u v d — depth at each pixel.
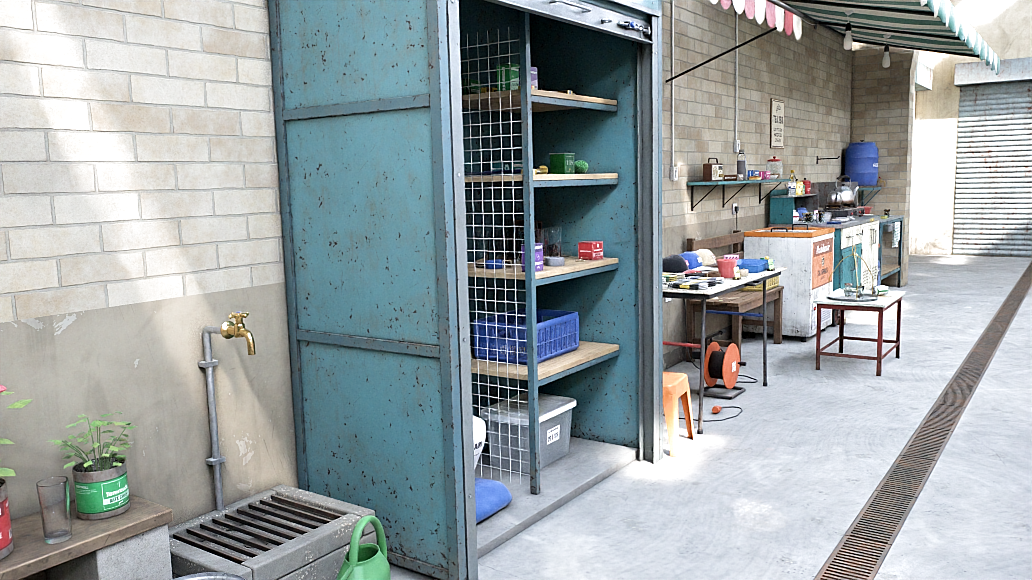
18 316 2.170
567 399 3.765
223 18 2.626
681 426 4.267
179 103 2.517
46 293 2.226
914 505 3.174
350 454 2.808
